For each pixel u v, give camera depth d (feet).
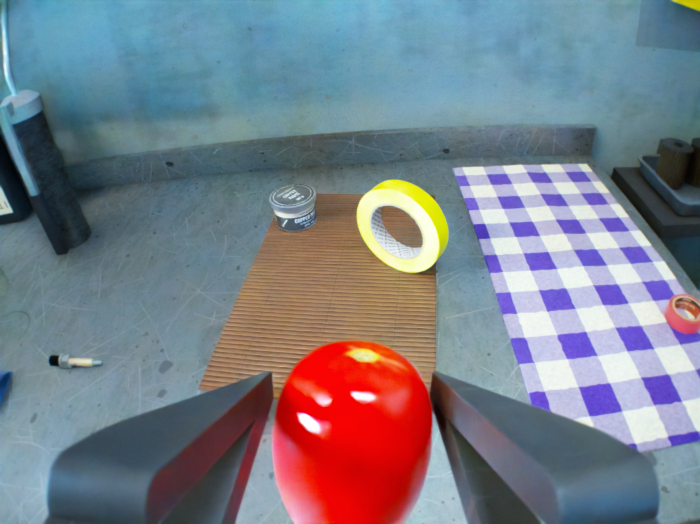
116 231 2.459
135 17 2.282
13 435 1.431
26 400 1.562
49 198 2.150
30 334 1.852
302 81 2.564
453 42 2.419
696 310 1.628
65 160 2.829
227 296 1.980
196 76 2.525
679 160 2.453
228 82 2.556
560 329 1.684
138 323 1.880
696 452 1.216
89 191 2.882
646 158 2.723
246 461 0.375
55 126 2.669
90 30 2.303
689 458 1.206
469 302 1.852
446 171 2.697
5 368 1.692
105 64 2.441
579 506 0.205
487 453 0.306
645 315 1.689
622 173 2.775
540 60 2.465
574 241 2.086
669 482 1.160
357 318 1.817
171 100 2.610
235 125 2.727
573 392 1.459
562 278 1.902
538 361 1.578
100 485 0.209
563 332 1.671
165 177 2.874
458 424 0.372
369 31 2.387
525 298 1.829
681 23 2.242
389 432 0.374
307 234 2.280
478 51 2.448
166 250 2.278
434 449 1.366
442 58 2.479
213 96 2.606
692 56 2.369
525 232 2.172
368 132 2.730
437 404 0.436
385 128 2.752
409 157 2.809
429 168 2.738
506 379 1.545
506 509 0.322
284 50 2.448
